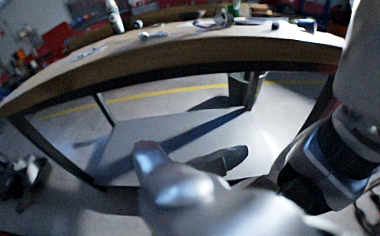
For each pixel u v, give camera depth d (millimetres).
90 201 832
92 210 783
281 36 166
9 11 1335
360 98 56
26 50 2113
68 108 1958
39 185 866
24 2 1344
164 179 82
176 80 1939
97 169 864
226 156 149
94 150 1193
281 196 138
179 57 196
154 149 145
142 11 2045
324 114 342
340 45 154
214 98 1505
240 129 926
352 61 51
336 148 102
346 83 63
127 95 1847
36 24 1767
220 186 72
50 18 1781
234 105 1260
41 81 214
